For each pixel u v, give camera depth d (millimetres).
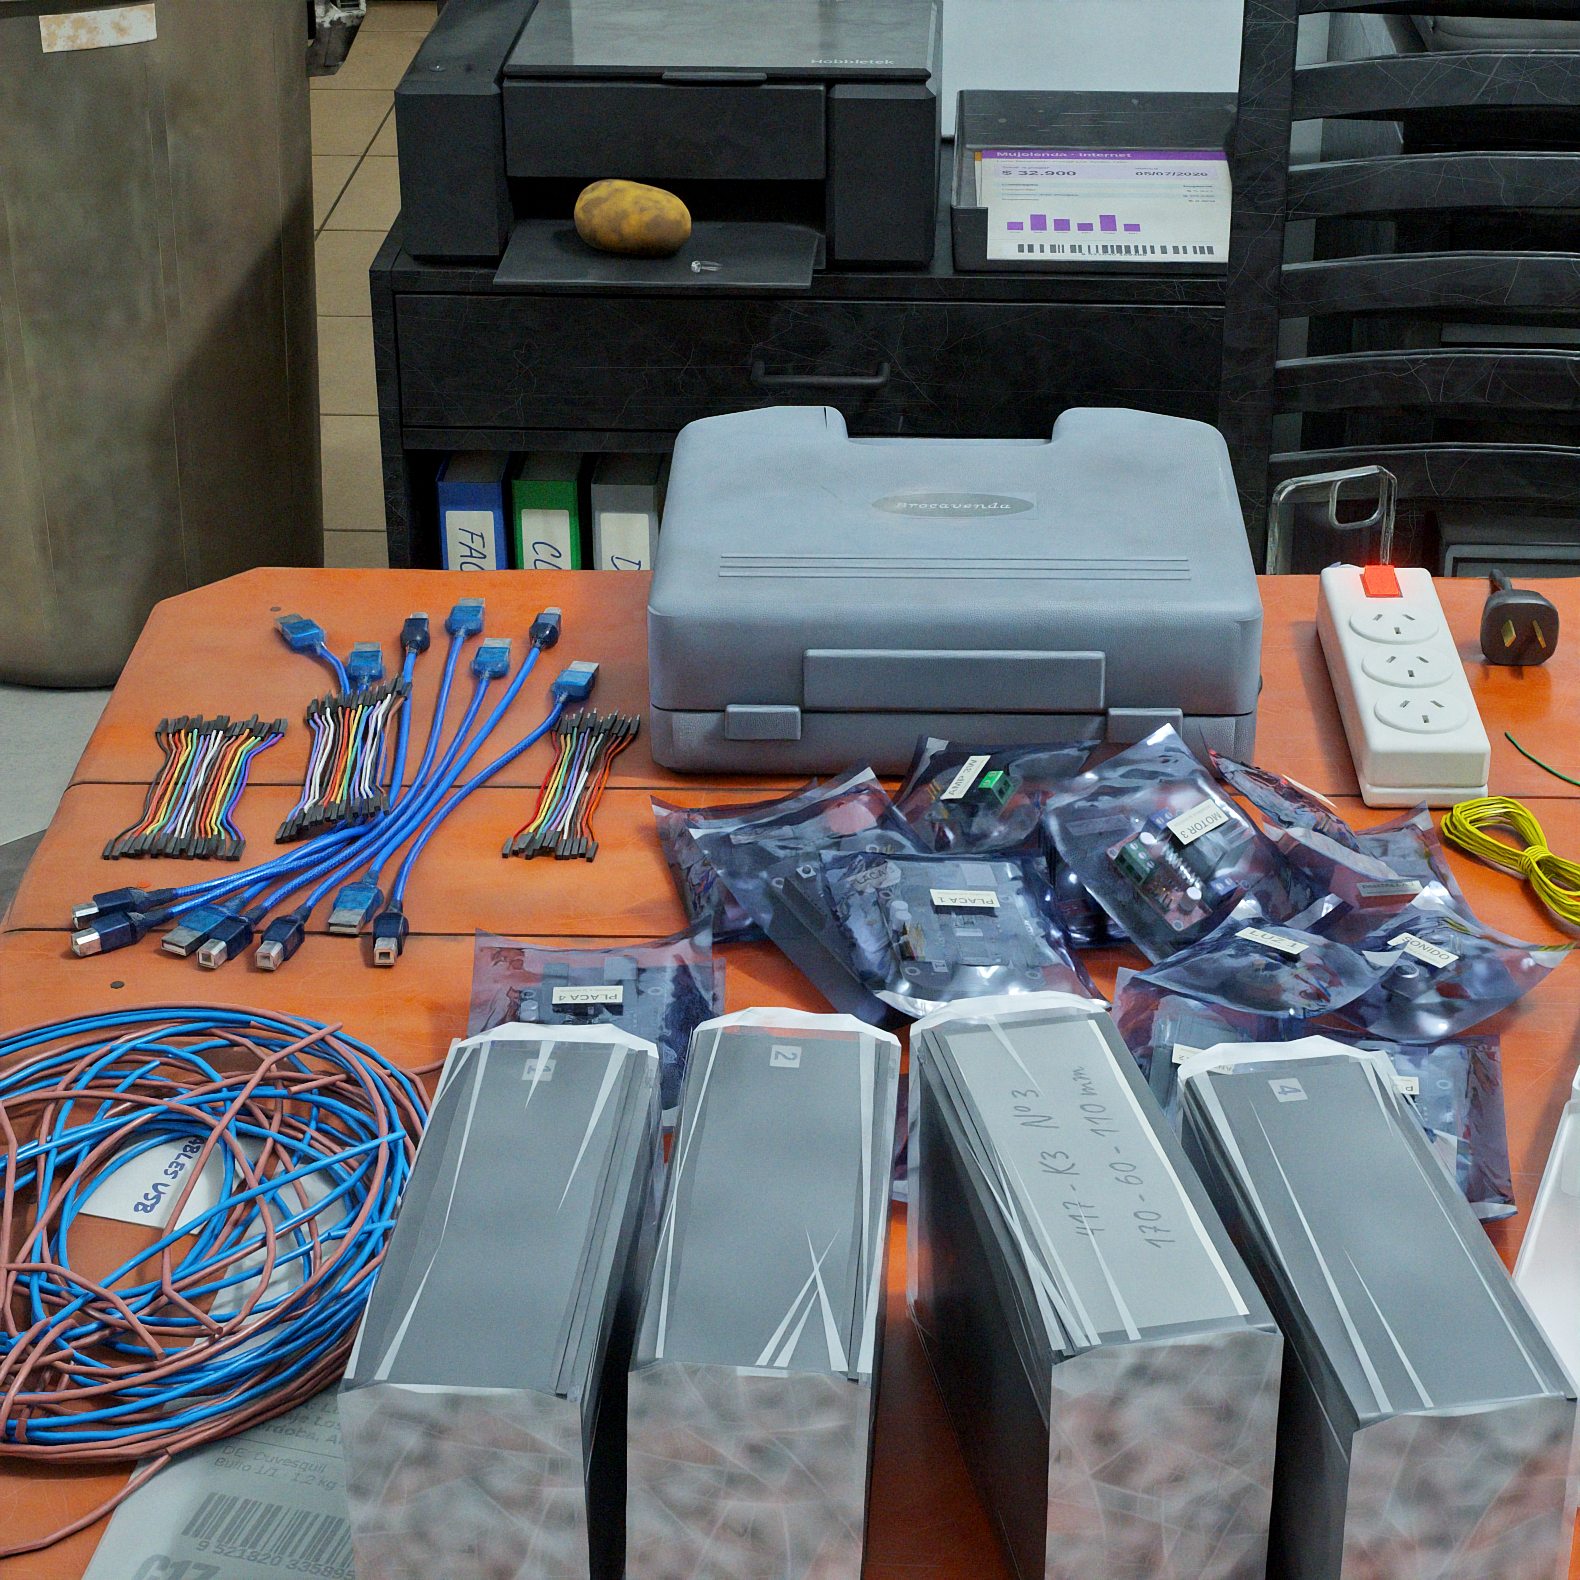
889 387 2669
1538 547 2458
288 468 3218
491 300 2656
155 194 2975
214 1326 1056
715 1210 957
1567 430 2652
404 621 1584
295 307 3167
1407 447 2279
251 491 3177
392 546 2763
